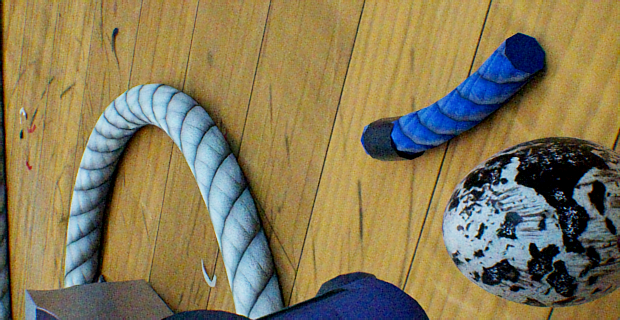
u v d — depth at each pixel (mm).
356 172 327
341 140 333
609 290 223
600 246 215
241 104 388
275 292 365
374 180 319
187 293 437
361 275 115
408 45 301
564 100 250
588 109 243
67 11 546
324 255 345
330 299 109
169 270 451
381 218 317
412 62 300
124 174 489
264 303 362
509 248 214
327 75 338
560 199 214
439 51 289
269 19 367
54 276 588
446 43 286
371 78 317
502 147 269
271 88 369
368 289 111
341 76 331
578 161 218
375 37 314
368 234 323
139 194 475
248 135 385
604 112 239
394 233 311
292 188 360
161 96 417
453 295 289
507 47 252
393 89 308
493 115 272
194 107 405
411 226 304
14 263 656
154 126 457
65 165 561
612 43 236
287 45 358
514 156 220
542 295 219
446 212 222
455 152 286
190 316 105
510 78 254
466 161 282
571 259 215
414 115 285
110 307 447
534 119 259
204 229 420
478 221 216
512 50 252
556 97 252
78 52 535
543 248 214
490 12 270
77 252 515
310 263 353
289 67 357
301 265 358
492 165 220
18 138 633
